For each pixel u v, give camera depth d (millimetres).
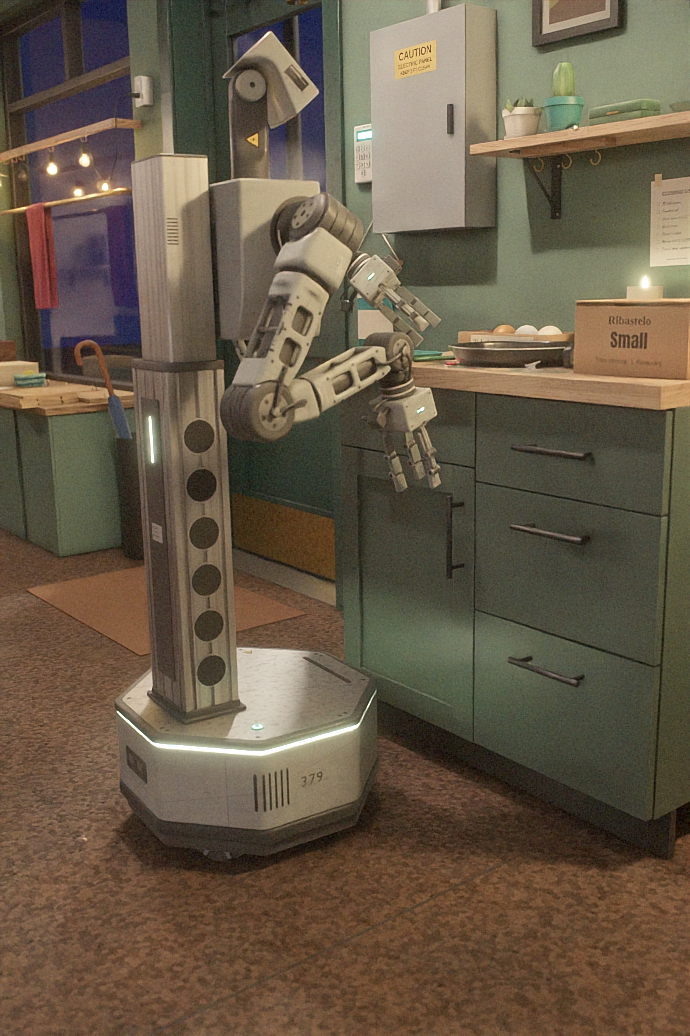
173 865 1944
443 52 2562
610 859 1932
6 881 1899
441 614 2227
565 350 1971
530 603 2003
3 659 3050
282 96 1831
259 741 1855
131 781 2032
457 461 2104
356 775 1975
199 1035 1497
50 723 2594
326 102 3096
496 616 2089
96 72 4442
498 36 2558
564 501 1897
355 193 3078
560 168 2466
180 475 1852
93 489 4234
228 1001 1568
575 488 1871
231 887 1869
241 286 1780
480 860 1940
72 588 3742
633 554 1792
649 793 1850
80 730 2549
